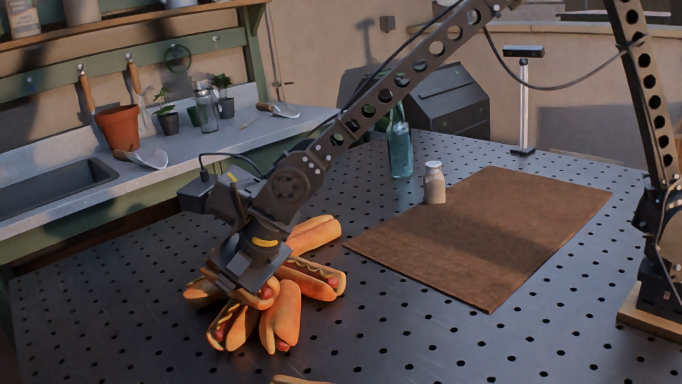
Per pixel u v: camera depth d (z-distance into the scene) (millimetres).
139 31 1580
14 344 995
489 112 2174
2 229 924
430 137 1595
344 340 665
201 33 1695
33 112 1380
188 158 1261
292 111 1650
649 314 586
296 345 665
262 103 1778
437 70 2075
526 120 1309
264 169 1452
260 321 676
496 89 2298
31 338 714
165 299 812
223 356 654
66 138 1416
